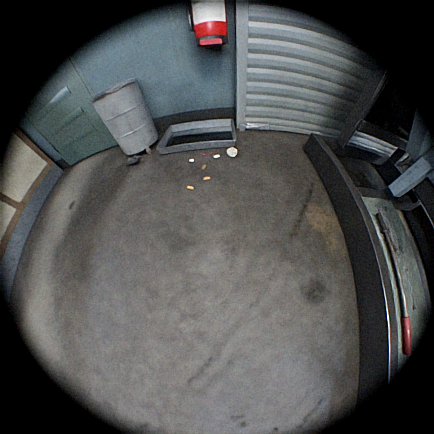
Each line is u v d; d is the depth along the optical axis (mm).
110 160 762
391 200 343
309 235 431
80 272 413
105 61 303
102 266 424
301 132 725
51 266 427
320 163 525
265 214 478
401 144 320
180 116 731
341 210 426
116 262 430
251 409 198
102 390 202
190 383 250
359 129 357
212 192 535
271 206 491
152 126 620
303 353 269
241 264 409
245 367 270
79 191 659
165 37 283
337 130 657
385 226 272
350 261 372
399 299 190
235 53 380
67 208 603
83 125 606
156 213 511
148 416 177
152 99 591
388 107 222
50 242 497
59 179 828
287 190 520
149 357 286
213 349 301
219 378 257
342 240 410
